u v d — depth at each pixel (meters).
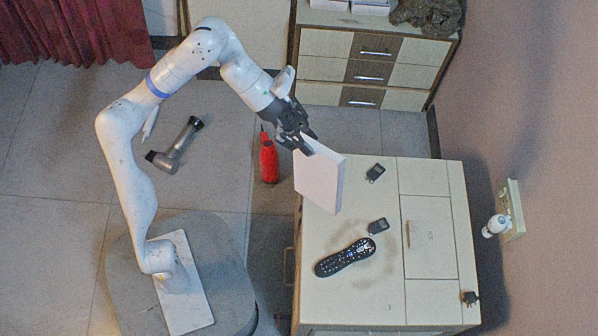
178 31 2.164
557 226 1.103
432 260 1.333
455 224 1.392
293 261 1.746
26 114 2.132
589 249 0.956
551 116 1.162
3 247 1.804
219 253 1.570
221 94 2.252
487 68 1.590
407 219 1.392
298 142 0.962
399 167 1.475
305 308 1.245
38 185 1.957
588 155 0.988
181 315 1.450
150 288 1.494
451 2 1.759
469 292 1.258
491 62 1.557
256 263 1.865
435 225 1.387
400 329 1.307
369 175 1.443
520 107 1.341
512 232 1.287
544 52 1.200
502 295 1.369
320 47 1.900
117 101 1.013
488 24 1.582
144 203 1.103
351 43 1.872
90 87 2.230
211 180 2.029
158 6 2.111
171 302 1.468
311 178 1.075
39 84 2.223
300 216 1.500
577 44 1.036
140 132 2.122
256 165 2.078
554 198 1.128
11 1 1.917
